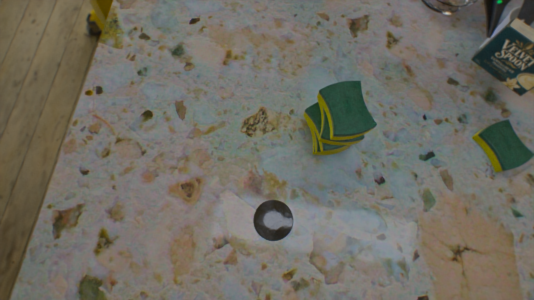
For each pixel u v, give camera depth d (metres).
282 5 0.716
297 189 0.595
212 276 0.546
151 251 0.554
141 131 0.618
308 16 0.710
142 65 0.660
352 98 0.505
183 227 0.568
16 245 1.338
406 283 0.553
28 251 0.548
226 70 0.663
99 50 0.667
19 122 1.497
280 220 0.569
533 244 0.579
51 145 1.469
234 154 0.611
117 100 0.635
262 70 0.666
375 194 0.597
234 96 0.646
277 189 0.593
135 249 0.554
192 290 0.538
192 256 0.554
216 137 0.619
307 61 0.676
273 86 0.656
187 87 0.649
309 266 0.556
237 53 0.676
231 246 0.561
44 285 0.533
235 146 0.615
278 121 0.634
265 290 0.542
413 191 0.601
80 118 0.622
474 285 0.555
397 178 0.607
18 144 1.466
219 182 0.594
